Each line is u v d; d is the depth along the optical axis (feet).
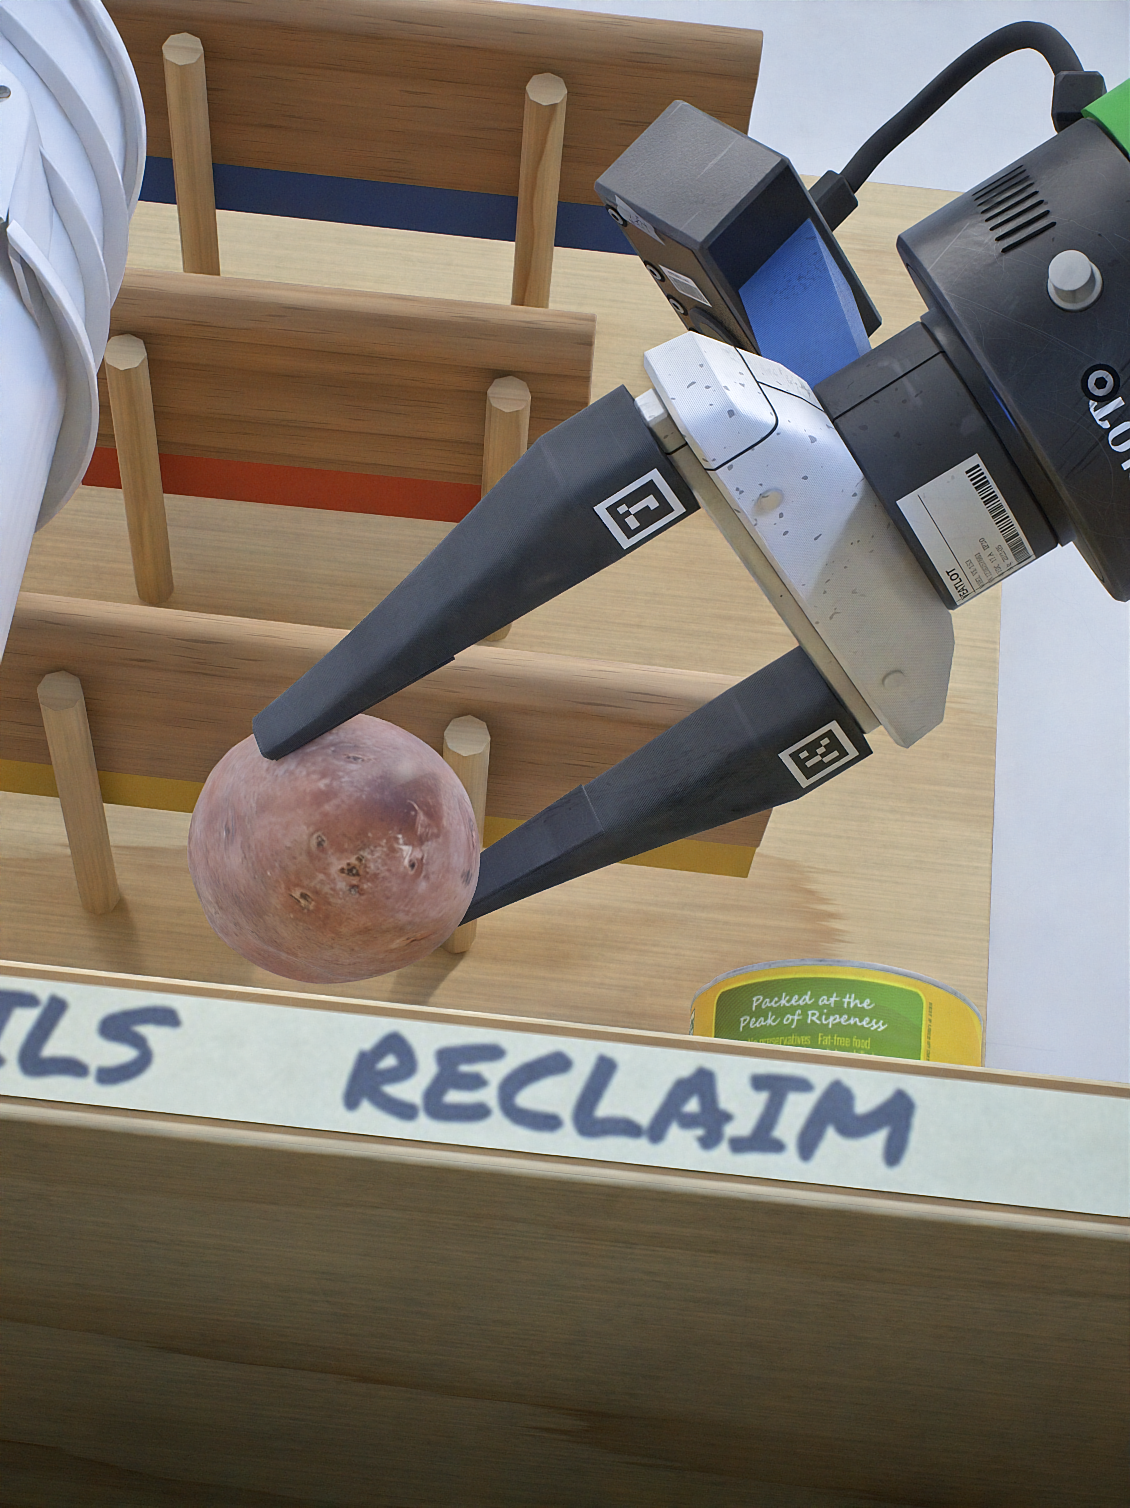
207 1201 1.876
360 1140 1.780
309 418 3.818
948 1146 1.796
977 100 4.703
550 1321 2.030
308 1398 2.261
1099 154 2.233
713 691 3.446
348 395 3.784
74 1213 1.922
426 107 3.999
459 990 3.939
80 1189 1.879
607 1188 1.784
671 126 2.540
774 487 2.247
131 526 4.000
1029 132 4.681
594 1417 2.232
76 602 3.446
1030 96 4.712
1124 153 2.238
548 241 4.140
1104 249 2.192
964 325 2.210
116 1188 1.870
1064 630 4.293
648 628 4.192
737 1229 1.827
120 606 3.451
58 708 3.458
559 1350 2.088
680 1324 2.008
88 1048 1.795
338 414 3.809
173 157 4.072
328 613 4.176
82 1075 1.787
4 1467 2.546
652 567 4.235
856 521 2.299
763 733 2.476
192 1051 1.798
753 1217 1.805
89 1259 2.005
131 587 4.178
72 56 2.872
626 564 4.235
